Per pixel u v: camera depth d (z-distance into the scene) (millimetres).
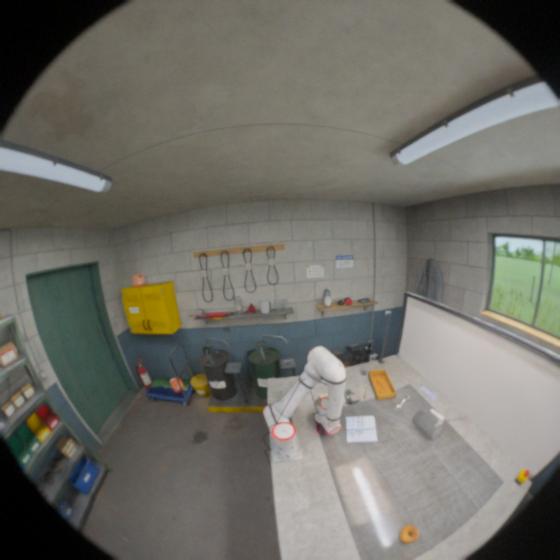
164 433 1331
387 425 797
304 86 370
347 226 2128
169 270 1967
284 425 725
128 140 415
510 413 290
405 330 1421
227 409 1830
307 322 2306
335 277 2235
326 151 872
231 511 625
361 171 1138
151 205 1364
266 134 680
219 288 2091
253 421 1738
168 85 244
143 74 153
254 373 1951
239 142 721
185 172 926
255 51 205
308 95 417
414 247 2118
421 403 878
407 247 2267
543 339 376
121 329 1857
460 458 360
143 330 1785
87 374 1133
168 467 913
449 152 592
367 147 779
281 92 399
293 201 1998
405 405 911
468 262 1269
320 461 649
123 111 250
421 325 1214
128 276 1891
